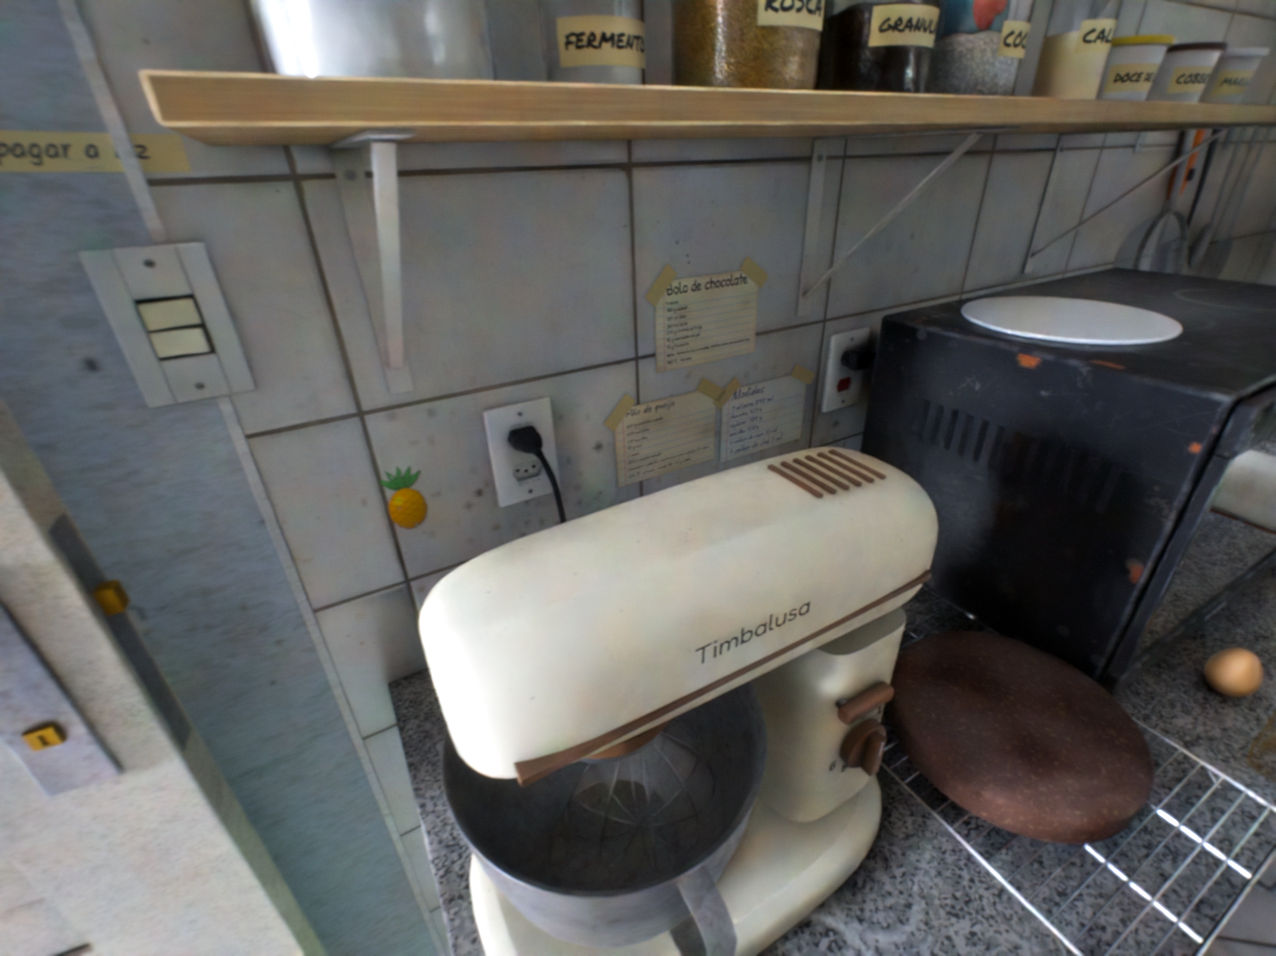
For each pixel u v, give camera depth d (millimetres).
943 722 543
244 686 602
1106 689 595
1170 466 498
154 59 395
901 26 460
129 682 397
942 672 590
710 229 662
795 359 812
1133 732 528
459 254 540
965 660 604
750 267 707
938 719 546
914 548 386
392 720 713
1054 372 559
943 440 681
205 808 463
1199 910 453
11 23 359
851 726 457
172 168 420
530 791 476
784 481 395
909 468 733
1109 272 904
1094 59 577
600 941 350
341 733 684
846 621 375
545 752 287
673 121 325
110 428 462
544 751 286
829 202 732
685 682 315
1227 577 666
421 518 626
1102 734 523
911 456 726
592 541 337
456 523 649
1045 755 505
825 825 482
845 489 386
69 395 442
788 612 337
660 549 329
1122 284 825
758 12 392
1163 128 798
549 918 330
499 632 283
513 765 286
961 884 474
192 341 457
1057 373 556
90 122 392
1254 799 528
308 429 535
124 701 402
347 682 660
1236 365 517
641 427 722
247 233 456
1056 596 613
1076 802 473
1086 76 583
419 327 548
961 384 644
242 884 511
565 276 599
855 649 415
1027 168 898
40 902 460
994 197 886
